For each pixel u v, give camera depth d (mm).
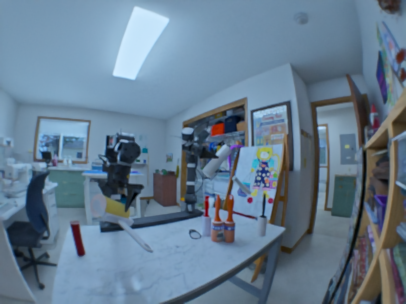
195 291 330
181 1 822
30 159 2022
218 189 2901
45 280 506
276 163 1367
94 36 1006
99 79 1889
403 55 130
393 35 211
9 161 1263
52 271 656
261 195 1384
